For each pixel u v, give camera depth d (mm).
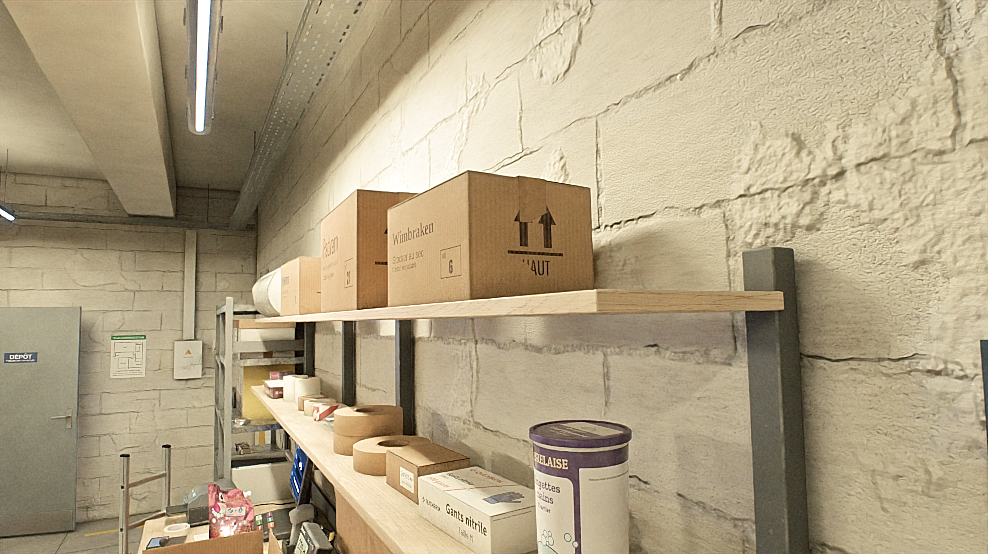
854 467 556
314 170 3159
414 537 841
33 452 4779
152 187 4198
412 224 890
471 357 1334
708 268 725
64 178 5203
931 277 501
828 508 578
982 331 465
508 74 1204
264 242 5362
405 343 1661
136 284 5427
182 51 2864
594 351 928
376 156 2073
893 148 531
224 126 3984
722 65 711
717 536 701
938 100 497
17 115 3652
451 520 839
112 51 2090
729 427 690
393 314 913
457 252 754
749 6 676
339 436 1379
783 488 572
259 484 2974
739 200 685
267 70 3113
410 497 1016
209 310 5726
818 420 591
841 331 572
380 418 1372
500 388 1206
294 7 2491
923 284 506
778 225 638
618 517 612
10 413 4753
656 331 804
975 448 467
